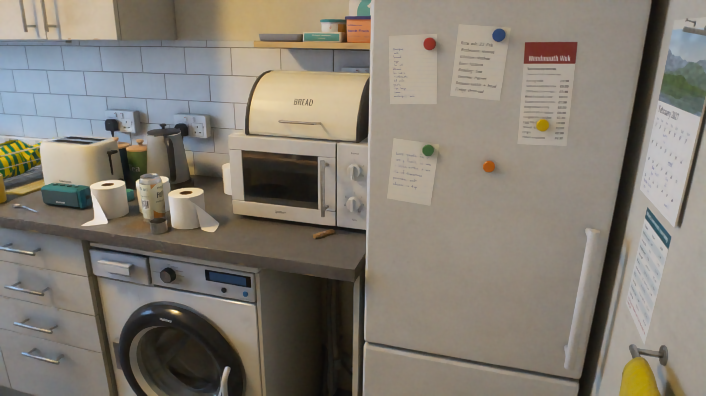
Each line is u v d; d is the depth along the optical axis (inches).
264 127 57.07
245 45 70.09
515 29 38.36
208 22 70.89
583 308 41.10
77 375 67.39
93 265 60.41
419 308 48.26
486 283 45.45
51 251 61.42
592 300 43.07
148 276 58.46
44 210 62.77
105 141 68.31
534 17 37.72
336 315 76.25
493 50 39.27
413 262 46.95
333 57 67.04
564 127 39.47
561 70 38.28
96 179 66.67
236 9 69.09
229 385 58.04
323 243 54.02
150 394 63.27
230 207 64.81
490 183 42.57
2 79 85.03
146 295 59.96
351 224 56.62
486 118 41.04
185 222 56.98
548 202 41.63
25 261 63.44
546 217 42.06
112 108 80.03
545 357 45.98
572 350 42.47
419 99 42.14
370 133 44.38
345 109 54.41
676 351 27.94
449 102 41.52
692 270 27.01
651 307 32.77
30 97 84.39
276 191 58.52
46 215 61.06
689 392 25.64
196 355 75.31
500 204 42.87
